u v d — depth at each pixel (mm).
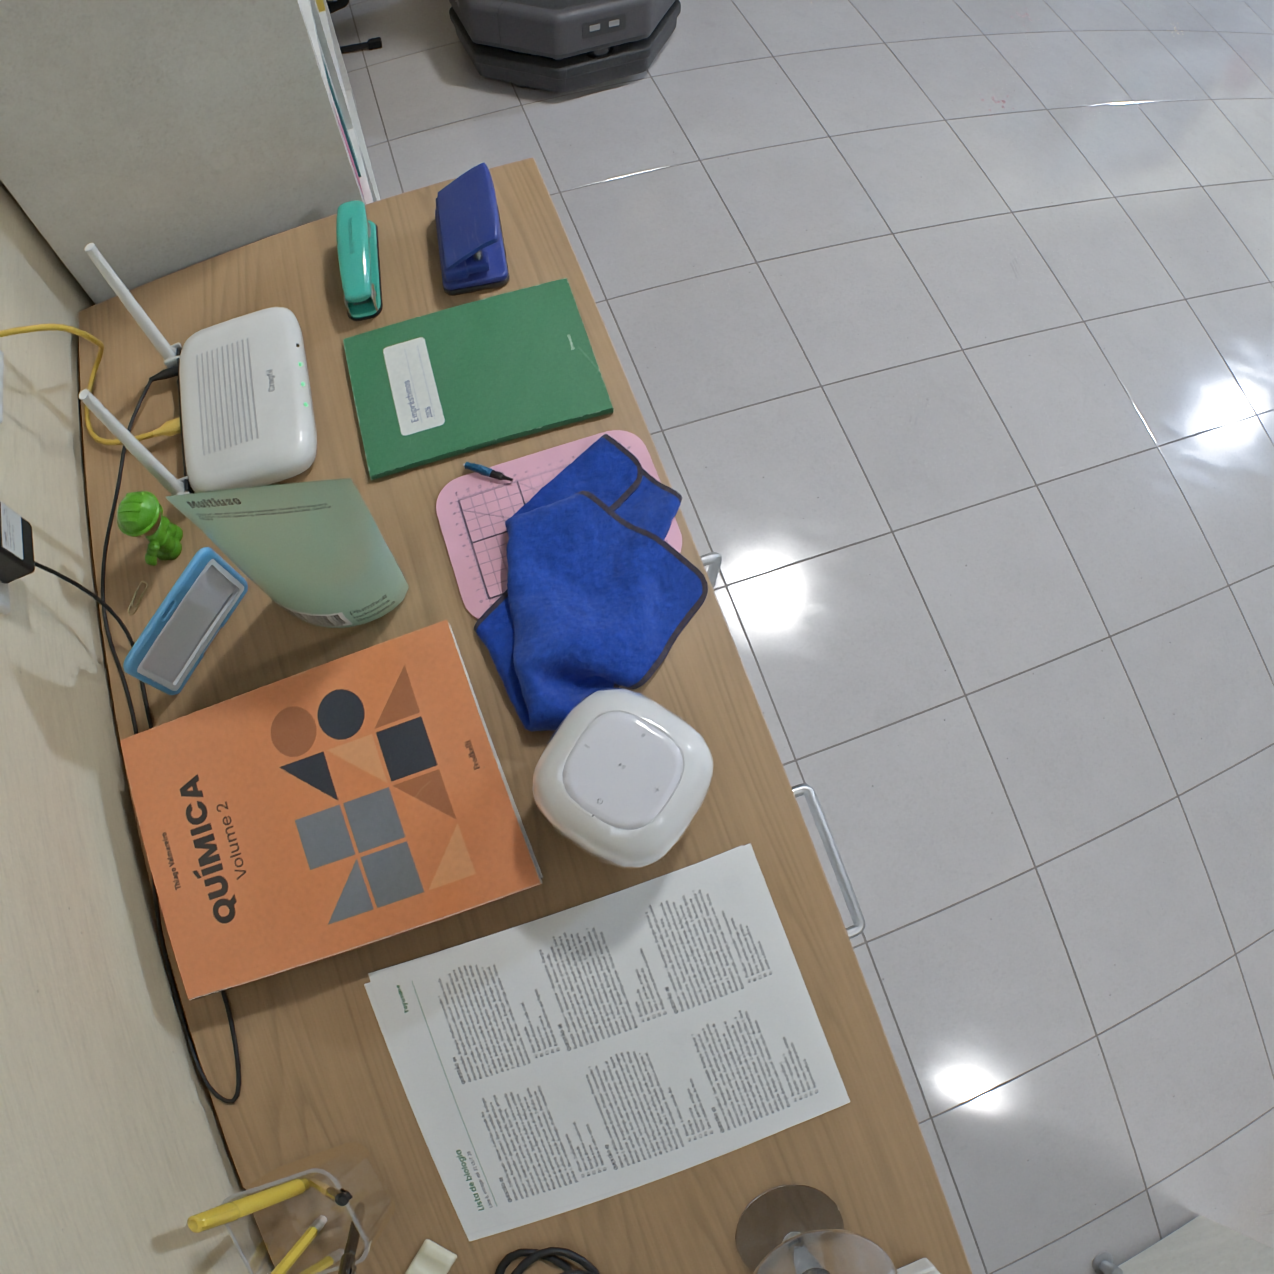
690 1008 620
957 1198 1232
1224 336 1738
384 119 1843
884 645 1502
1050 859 1401
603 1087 601
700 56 1928
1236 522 1599
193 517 543
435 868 609
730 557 1540
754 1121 595
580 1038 611
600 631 671
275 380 729
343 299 790
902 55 1963
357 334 779
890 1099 602
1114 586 1547
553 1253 553
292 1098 589
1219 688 1495
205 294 792
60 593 653
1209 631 1528
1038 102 1937
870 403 1640
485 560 714
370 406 747
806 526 1561
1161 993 1332
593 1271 551
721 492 1575
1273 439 1663
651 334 1670
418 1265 551
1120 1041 1308
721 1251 566
